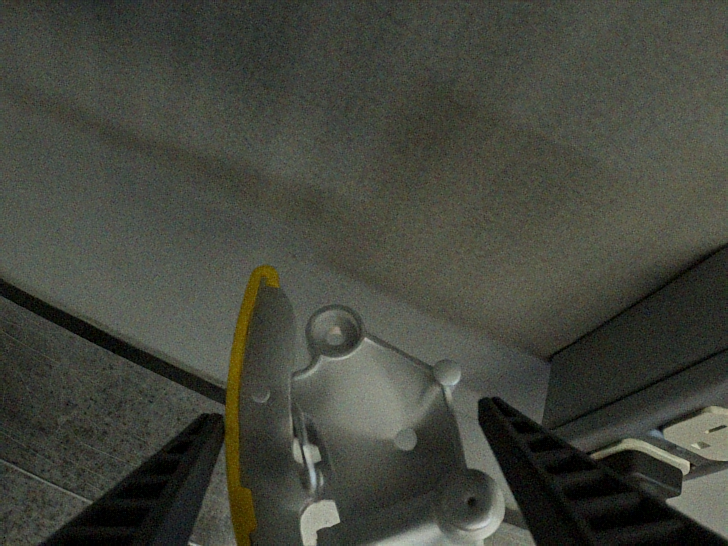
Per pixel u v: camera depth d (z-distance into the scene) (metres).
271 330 0.146
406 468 0.133
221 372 0.404
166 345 0.396
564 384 0.233
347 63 0.166
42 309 0.427
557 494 0.086
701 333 0.166
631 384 0.189
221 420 0.130
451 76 0.159
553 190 0.180
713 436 0.173
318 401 0.140
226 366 0.391
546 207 0.187
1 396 0.343
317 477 0.127
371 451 0.135
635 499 0.083
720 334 0.157
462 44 0.149
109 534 0.079
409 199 0.204
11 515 0.314
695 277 0.180
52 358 0.366
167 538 0.085
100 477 0.344
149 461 0.105
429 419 0.140
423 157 0.186
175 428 0.375
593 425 0.200
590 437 0.203
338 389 0.142
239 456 0.129
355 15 0.152
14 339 0.362
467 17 0.142
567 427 0.215
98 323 0.408
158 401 0.379
